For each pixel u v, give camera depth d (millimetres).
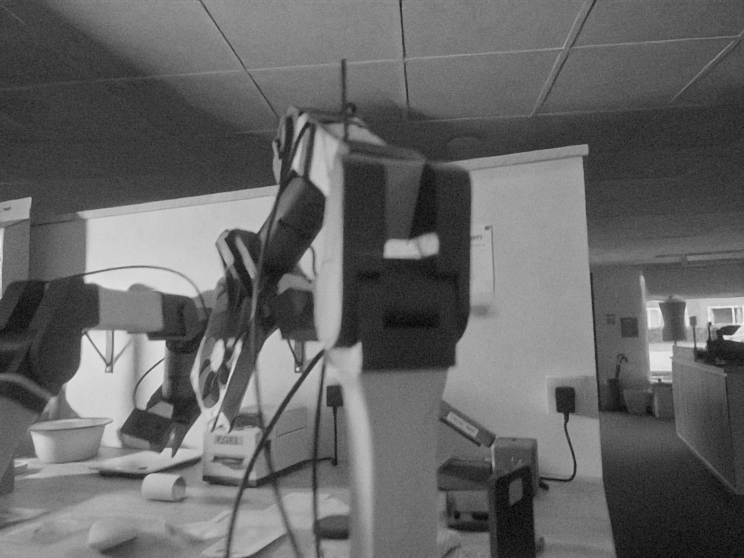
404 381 344
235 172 3484
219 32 1907
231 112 2586
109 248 1582
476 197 1220
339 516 609
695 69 2263
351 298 331
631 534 3232
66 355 616
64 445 1306
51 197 3999
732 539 3120
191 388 902
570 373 1119
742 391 3751
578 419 1106
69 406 1582
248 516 876
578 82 2356
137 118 2632
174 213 1511
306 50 2048
